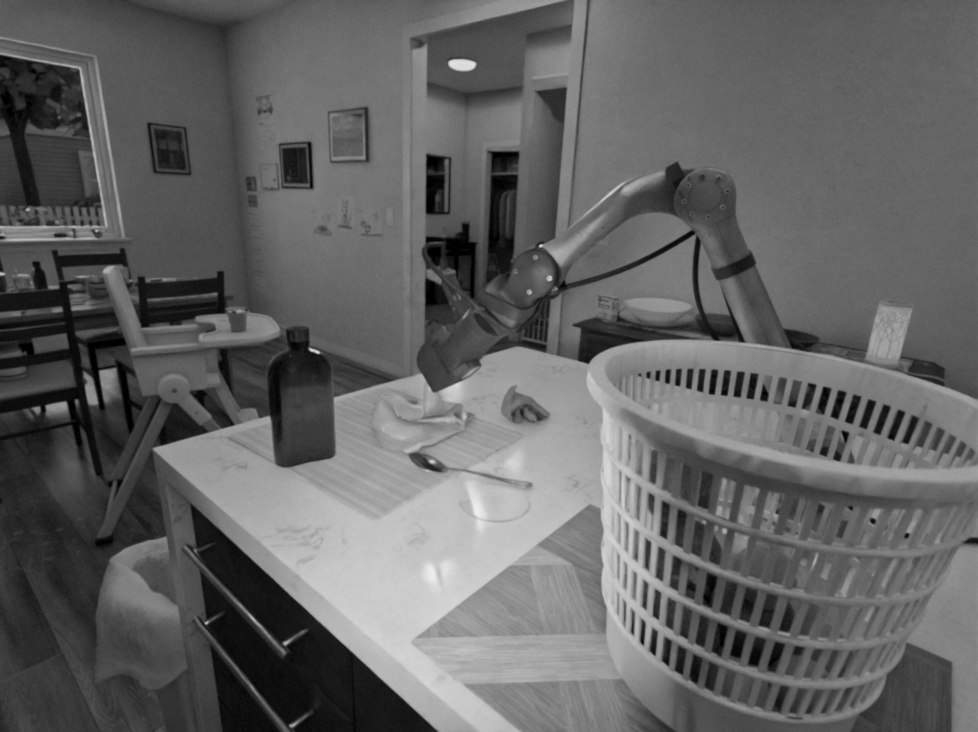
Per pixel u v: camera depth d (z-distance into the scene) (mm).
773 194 2220
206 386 2136
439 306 6952
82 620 1678
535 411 1023
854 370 495
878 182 1988
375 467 818
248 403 3467
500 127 6919
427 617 534
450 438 930
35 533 2085
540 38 4503
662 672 409
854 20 1941
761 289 641
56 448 2763
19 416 3121
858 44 1947
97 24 4114
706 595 512
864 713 449
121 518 2204
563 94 4976
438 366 871
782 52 2102
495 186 7954
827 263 2144
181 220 4868
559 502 752
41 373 2458
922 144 1888
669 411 558
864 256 2061
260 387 3762
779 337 646
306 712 705
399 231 3781
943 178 1869
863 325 2107
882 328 1787
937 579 345
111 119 4312
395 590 569
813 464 290
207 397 3537
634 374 525
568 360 1451
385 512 704
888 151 1952
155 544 1173
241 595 805
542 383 1254
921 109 1871
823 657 348
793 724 381
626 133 2574
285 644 646
